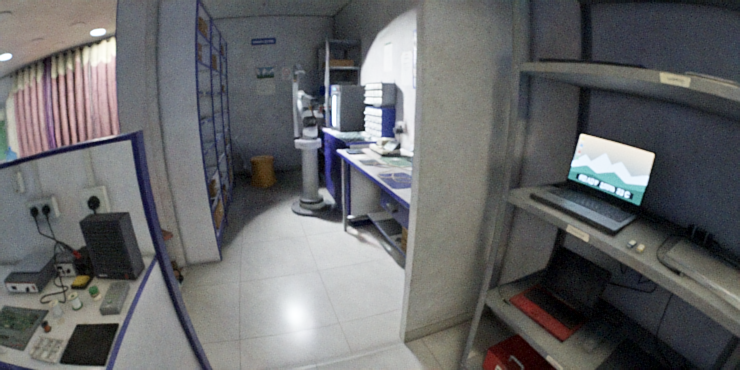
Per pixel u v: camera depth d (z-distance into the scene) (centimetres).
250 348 144.0
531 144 132.3
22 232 66.3
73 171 72.6
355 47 359.0
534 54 119.1
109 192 80.6
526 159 136.8
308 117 299.0
